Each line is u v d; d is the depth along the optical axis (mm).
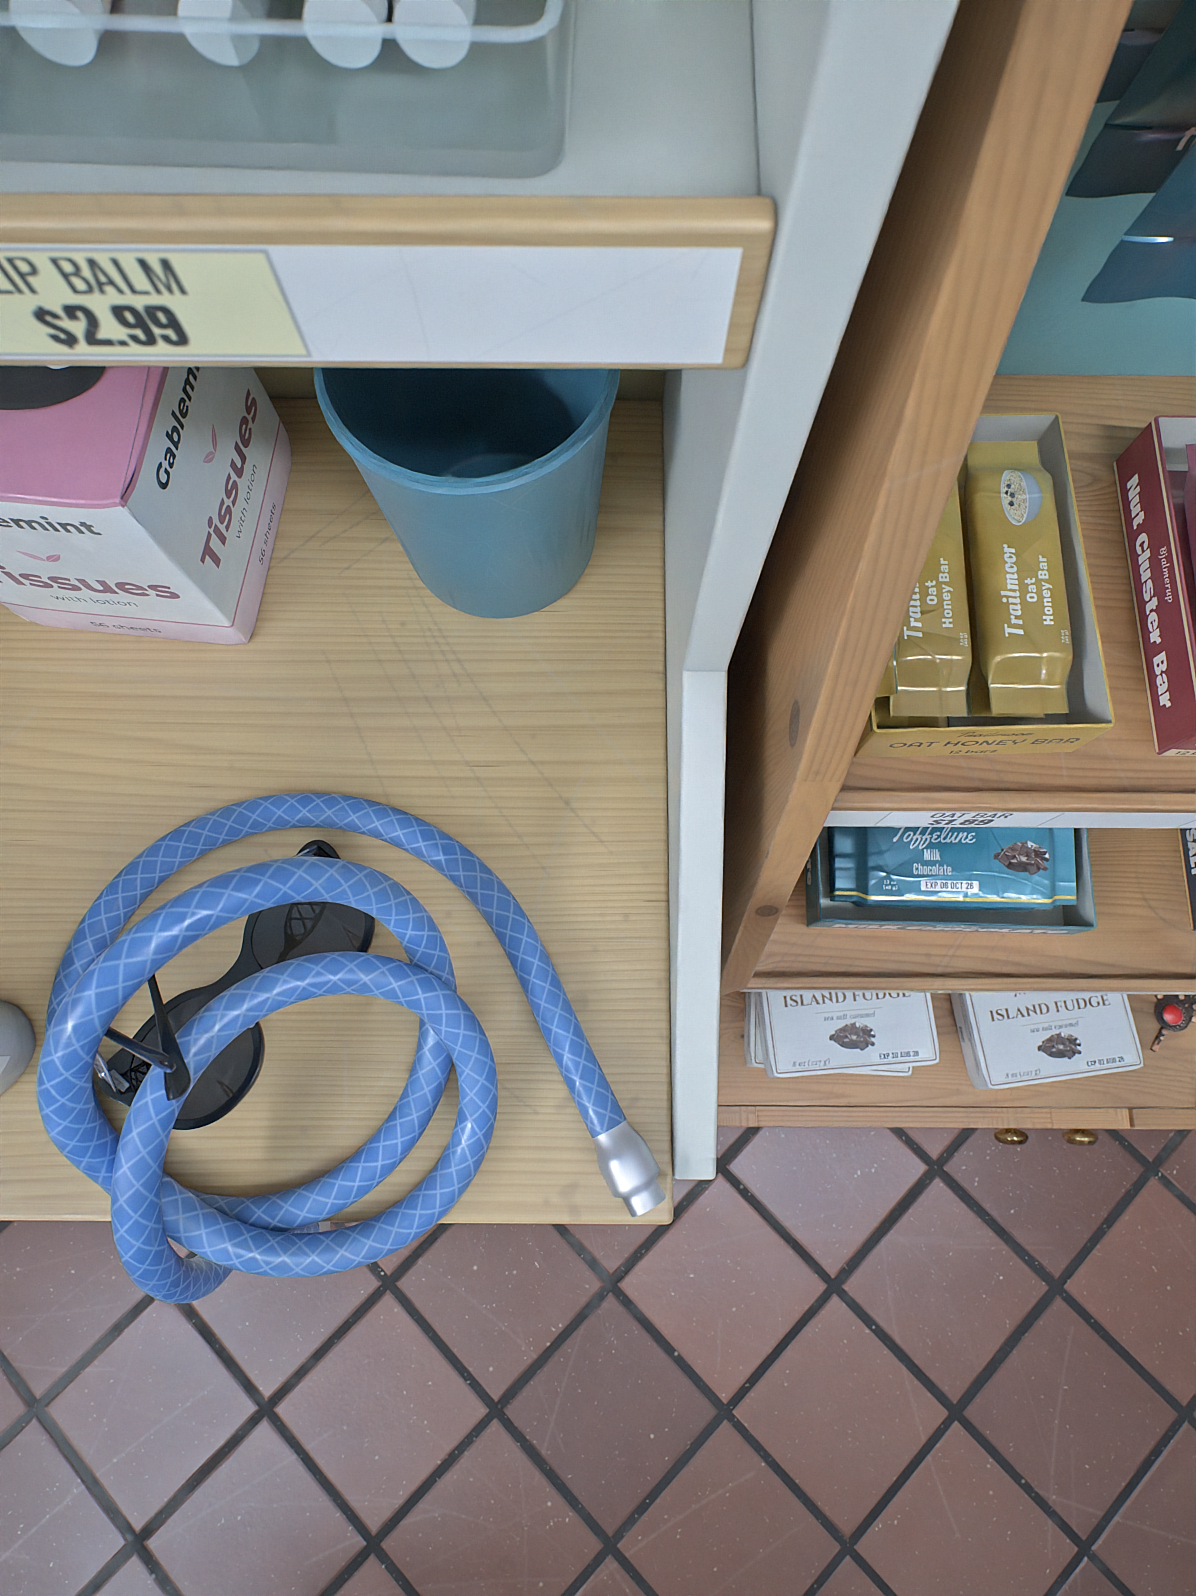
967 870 575
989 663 390
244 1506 1134
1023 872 575
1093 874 625
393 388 403
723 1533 1127
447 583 421
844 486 266
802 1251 1208
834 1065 751
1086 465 454
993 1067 788
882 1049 754
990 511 400
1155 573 418
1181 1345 1179
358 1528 1129
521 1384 1169
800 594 324
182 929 298
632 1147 374
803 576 320
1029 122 166
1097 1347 1178
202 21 179
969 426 215
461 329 189
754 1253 1206
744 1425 1157
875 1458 1147
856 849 583
